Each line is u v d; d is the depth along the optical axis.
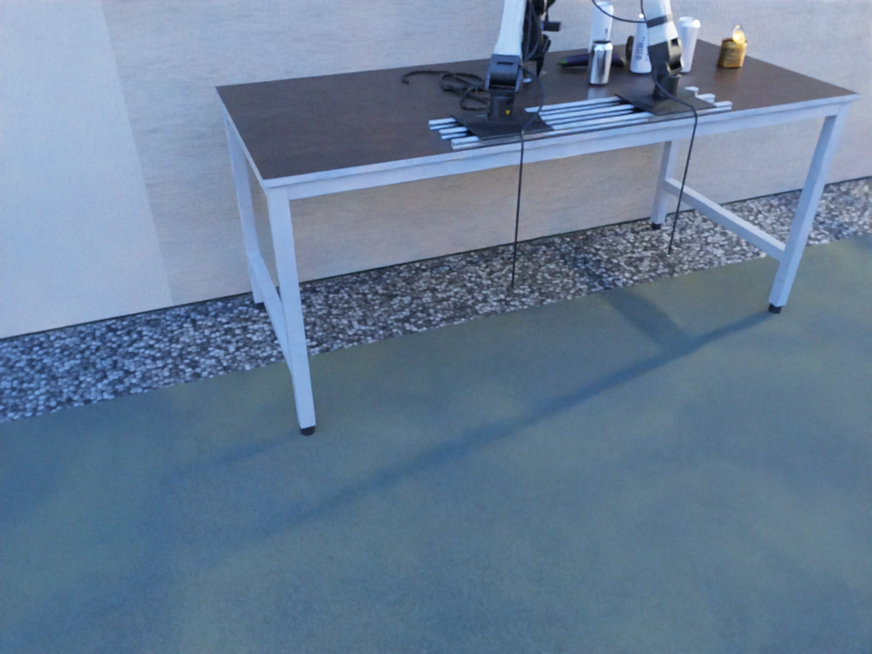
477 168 1.783
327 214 2.599
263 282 2.273
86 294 2.428
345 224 2.647
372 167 1.665
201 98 2.233
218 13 2.126
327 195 2.560
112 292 2.458
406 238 2.775
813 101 2.076
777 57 2.970
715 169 3.171
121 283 2.453
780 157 3.278
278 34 2.217
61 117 2.119
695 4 2.698
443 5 2.355
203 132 2.289
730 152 3.151
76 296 2.419
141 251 2.419
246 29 2.176
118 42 2.071
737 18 2.798
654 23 1.895
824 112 2.129
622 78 2.249
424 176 1.739
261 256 2.412
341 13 2.252
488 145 1.764
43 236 2.278
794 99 2.079
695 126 1.886
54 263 2.335
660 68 1.920
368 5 2.269
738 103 2.046
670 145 2.882
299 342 1.856
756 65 2.382
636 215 3.144
